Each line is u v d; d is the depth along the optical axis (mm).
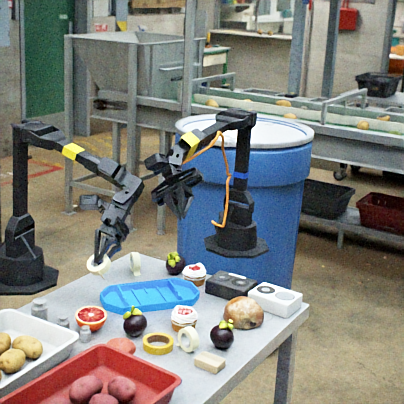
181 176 1798
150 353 1585
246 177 2182
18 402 1336
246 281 1896
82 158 1747
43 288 1874
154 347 1579
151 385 1445
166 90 4525
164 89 4504
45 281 1913
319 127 3741
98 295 1865
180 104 4199
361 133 3621
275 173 2796
